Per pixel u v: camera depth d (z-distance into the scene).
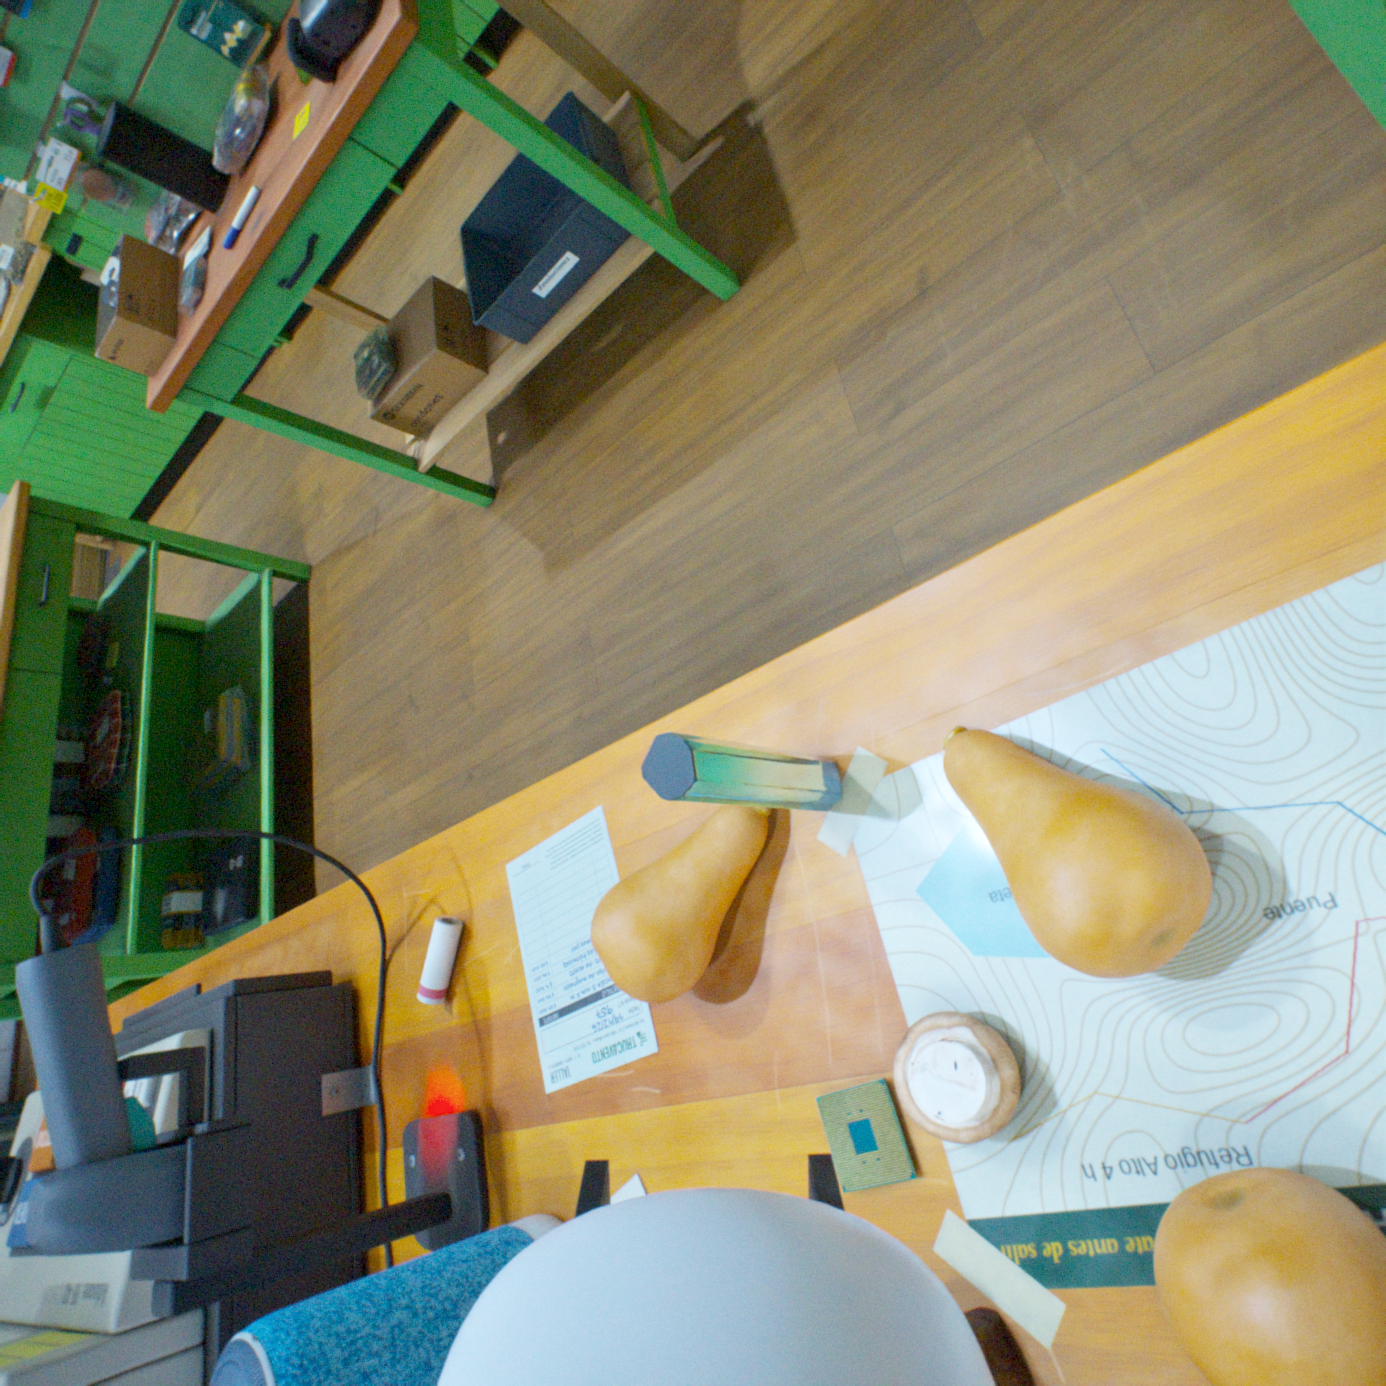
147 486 4.289
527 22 1.717
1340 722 0.307
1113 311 1.302
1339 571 0.315
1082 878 0.293
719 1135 0.454
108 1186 0.442
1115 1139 0.332
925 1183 0.378
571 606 2.060
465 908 0.636
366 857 2.496
